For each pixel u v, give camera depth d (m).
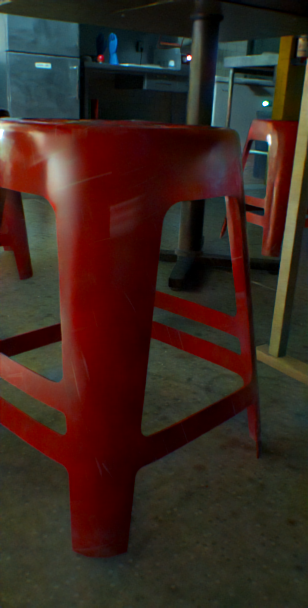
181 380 1.041
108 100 6.324
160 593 0.581
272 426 0.902
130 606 0.564
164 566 0.615
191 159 0.576
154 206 0.563
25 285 1.543
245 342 0.812
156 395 0.982
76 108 5.359
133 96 6.481
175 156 0.563
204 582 0.597
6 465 0.774
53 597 0.570
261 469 0.791
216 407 0.697
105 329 0.574
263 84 6.609
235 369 0.852
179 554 0.633
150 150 0.550
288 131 1.897
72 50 5.161
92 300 0.570
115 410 0.591
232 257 0.785
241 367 0.839
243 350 0.823
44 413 0.909
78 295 0.572
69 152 0.550
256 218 2.006
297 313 1.422
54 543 0.641
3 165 0.610
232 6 1.404
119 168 0.547
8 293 1.472
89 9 1.567
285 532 0.674
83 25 5.895
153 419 0.906
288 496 0.738
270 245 1.972
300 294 1.575
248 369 0.822
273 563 0.626
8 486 0.732
